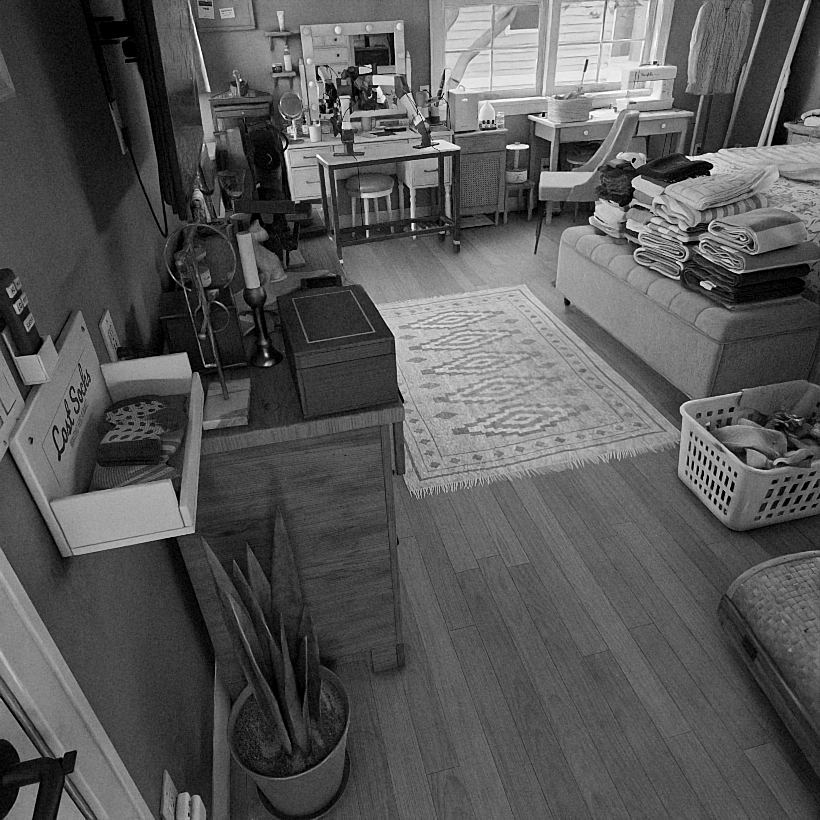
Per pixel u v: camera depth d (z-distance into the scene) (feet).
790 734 4.920
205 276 5.726
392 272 13.763
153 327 5.001
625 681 5.355
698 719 5.051
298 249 6.565
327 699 4.510
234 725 4.372
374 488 4.362
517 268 13.671
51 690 2.124
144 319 4.721
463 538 6.857
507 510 7.206
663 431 8.352
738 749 4.839
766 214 7.862
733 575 6.278
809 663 4.430
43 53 3.336
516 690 5.324
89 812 2.360
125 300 4.231
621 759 4.810
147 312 4.869
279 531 3.527
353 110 13.810
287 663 3.465
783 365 8.283
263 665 3.773
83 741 2.310
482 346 10.610
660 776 4.695
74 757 1.835
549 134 15.350
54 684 2.153
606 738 4.950
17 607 1.972
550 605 6.055
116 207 4.418
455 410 8.980
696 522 6.924
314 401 3.834
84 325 3.118
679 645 5.629
